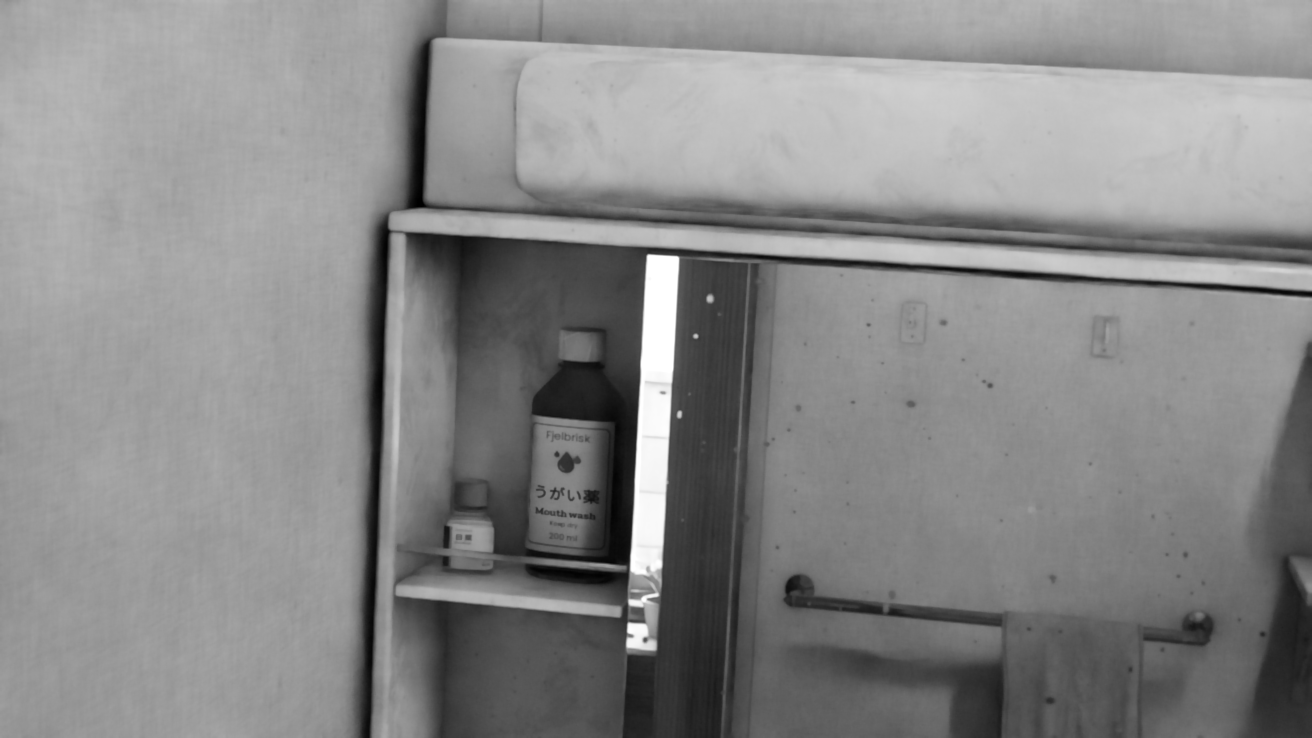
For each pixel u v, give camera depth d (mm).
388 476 1294
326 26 1177
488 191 1329
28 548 876
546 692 1425
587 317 1390
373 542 1330
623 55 1297
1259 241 1216
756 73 1242
